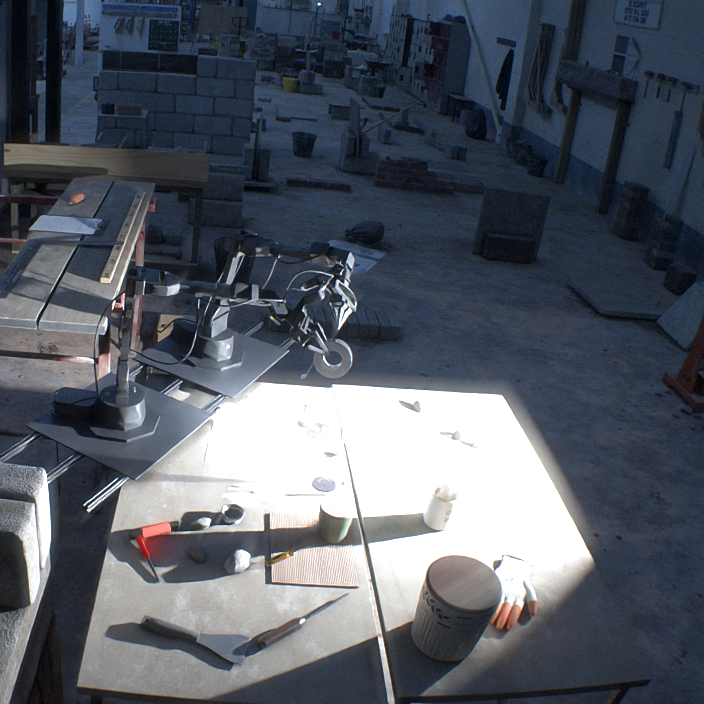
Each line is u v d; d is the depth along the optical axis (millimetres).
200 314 4489
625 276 5830
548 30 9070
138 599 1477
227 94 8090
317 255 2005
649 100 6763
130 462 1863
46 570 1526
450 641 1312
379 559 1628
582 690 1280
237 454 1971
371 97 13770
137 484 1826
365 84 14562
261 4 27723
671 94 6332
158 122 8260
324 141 9632
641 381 4082
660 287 5674
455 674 1322
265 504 1790
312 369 3966
